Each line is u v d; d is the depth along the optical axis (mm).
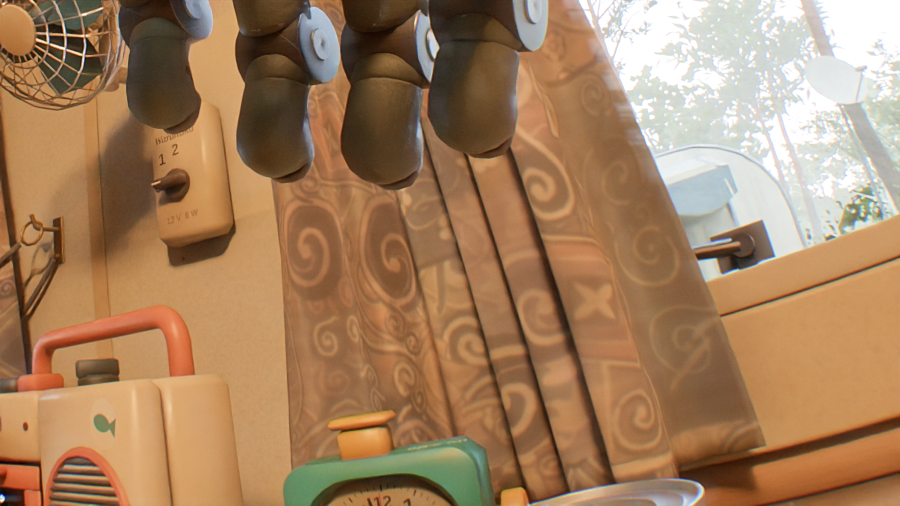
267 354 585
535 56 475
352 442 309
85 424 361
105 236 754
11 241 853
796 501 303
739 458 328
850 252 335
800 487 306
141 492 319
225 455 358
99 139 812
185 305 657
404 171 133
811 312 332
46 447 382
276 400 563
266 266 617
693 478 346
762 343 343
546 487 355
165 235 656
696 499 183
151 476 324
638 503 210
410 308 478
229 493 347
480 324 440
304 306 478
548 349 369
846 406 300
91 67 615
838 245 341
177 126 145
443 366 426
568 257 355
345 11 147
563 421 348
